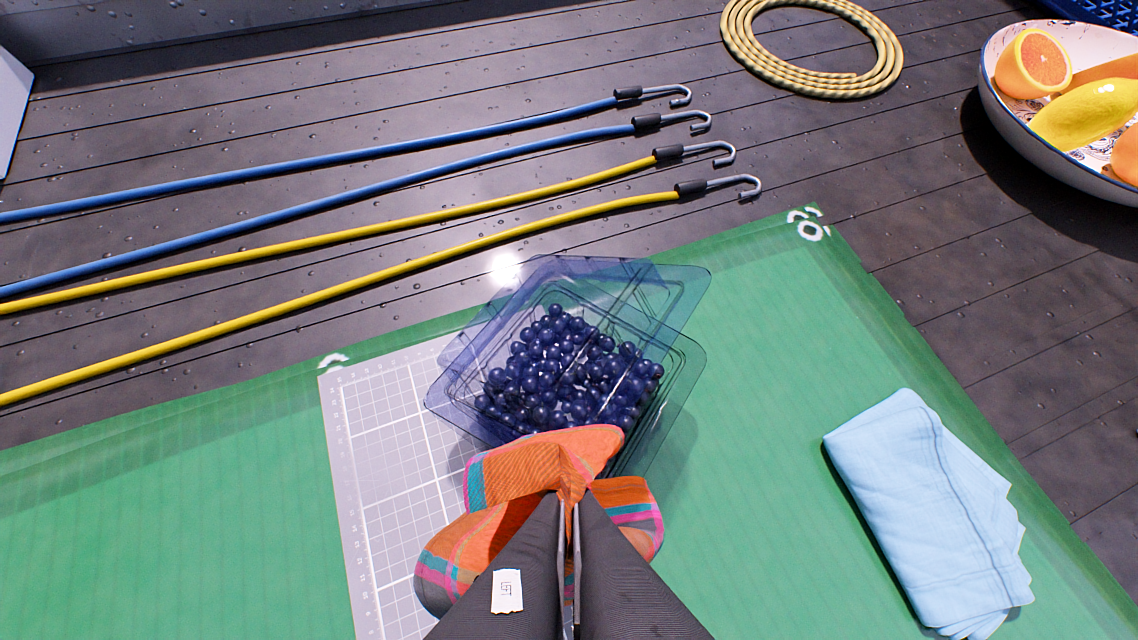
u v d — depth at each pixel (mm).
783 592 272
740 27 543
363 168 415
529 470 108
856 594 273
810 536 287
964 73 540
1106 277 403
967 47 564
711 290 371
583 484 107
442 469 291
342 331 337
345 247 371
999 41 506
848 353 351
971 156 470
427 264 365
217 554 264
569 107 469
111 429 295
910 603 273
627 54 518
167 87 451
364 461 291
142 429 295
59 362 314
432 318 346
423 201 400
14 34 435
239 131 426
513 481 107
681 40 539
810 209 421
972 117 501
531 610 59
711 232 402
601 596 63
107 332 326
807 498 298
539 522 88
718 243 394
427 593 162
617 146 447
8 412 296
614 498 234
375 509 278
